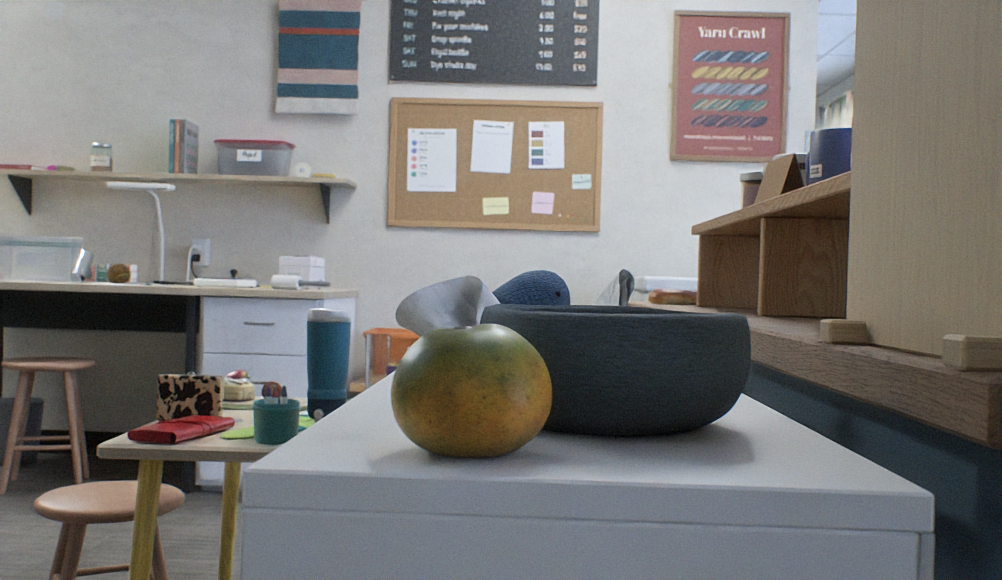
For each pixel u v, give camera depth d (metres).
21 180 4.141
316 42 4.155
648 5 4.153
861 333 0.649
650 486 0.427
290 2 4.155
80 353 4.234
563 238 4.171
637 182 4.160
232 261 4.212
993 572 0.496
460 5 4.158
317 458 0.461
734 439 0.557
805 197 1.034
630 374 0.522
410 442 0.514
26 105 4.234
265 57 4.202
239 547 2.864
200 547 2.852
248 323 3.490
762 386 1.035
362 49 4.190
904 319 0.582
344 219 4.197
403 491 0.430
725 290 1.728
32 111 4.233
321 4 4.151
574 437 0.547
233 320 3.529
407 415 0.462
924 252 0.556
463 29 4.158
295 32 4.159
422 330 0.914
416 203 4.177
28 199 4.203
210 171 4.212
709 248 1.728
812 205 1.071
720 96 4.138
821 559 0.425
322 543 0.431
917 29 0.576
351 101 4.154
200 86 4.211
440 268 4.187
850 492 0.425
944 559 0.576
